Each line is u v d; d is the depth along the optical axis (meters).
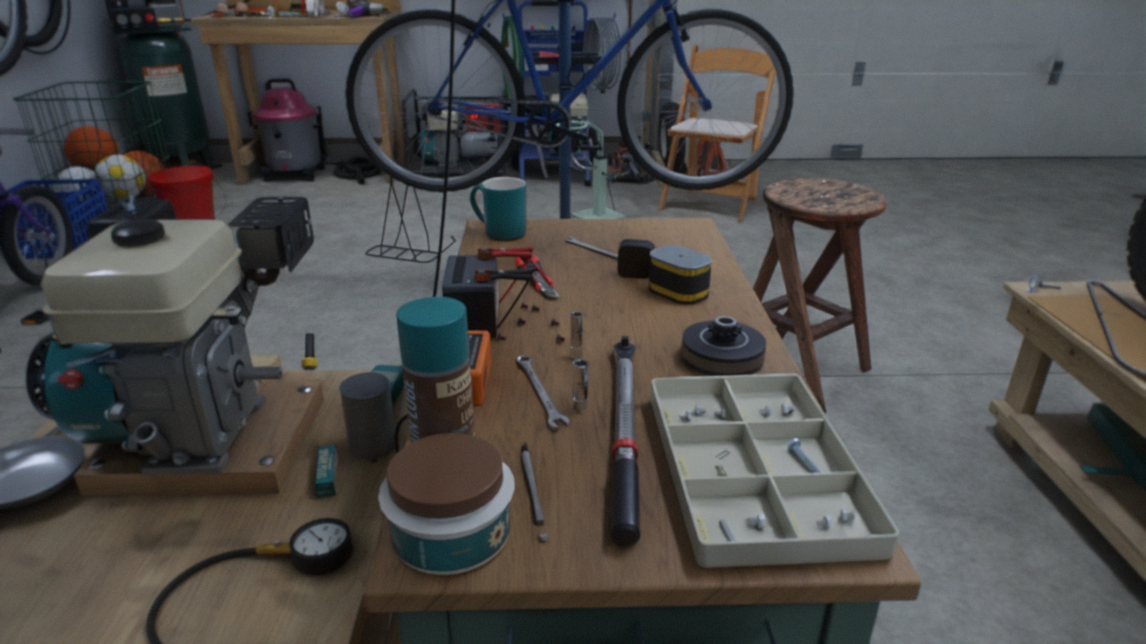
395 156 4.864
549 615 0.698
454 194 4.258
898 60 4.641
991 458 2.116
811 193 2.260
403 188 4.358
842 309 2.444
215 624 0.884
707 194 4.260
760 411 0.867
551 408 0.883
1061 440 1.988
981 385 2.458
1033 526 1.873
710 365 0.946
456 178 3.119
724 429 0.821
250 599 0.917
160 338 0.942
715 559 0.661
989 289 3.123
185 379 1.004
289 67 4.614
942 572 1.738
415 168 4.730
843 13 4.509
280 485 1.095
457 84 4.686
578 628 0.707
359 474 1.129
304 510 1.059
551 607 0.655
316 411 1.266
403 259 3.391
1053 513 1.915
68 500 1.077
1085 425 2.049
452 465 0.669
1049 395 2.405
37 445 1.145
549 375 0.959
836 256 2.430
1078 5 4.523
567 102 2.981
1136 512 1.741
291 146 4.360
